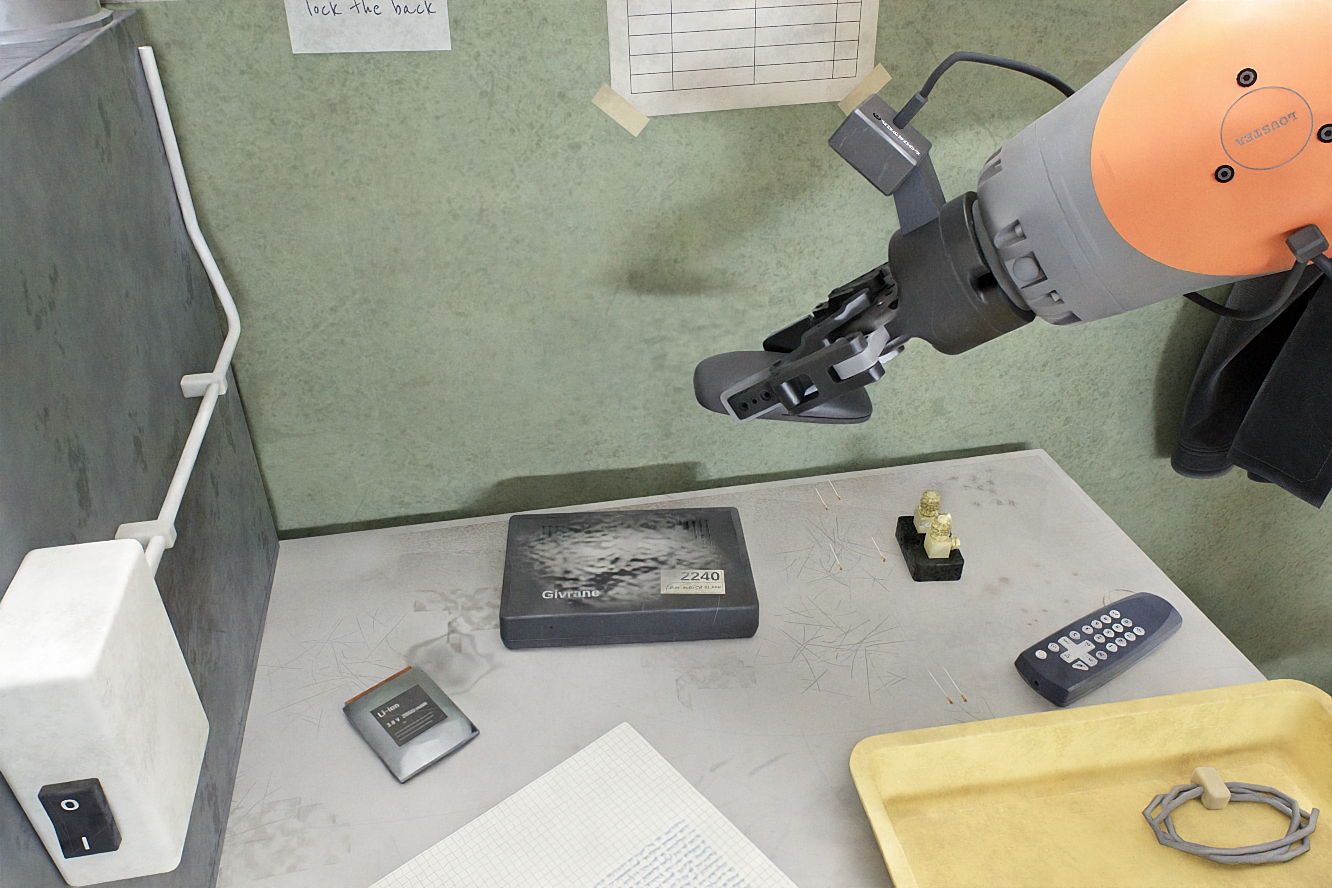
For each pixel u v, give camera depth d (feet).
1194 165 1.246
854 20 2.382
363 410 2.676
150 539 1.566
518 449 2.856
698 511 2.700
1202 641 2.456
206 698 1.933
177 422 1.946
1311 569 4.043
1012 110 2.609
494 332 2.634
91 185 1.620
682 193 2.535
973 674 2.356
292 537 2.851
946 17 2.432
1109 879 1.875
